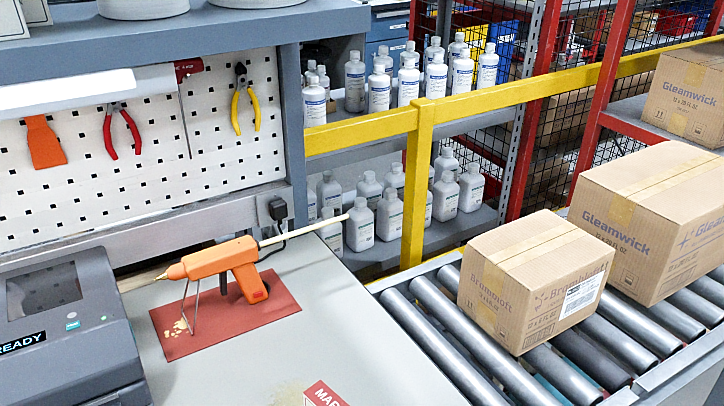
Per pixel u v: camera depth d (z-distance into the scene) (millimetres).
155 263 1370
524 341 933
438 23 1952
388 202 1762
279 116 1094
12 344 727
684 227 960
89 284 835
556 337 1009
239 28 689
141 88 703
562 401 1352
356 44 3547
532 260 931
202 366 920
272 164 1140
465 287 1018
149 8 690
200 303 1049
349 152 1449
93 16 713
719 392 1264
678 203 1010
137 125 953
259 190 1152
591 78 1688
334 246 1696
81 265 874
